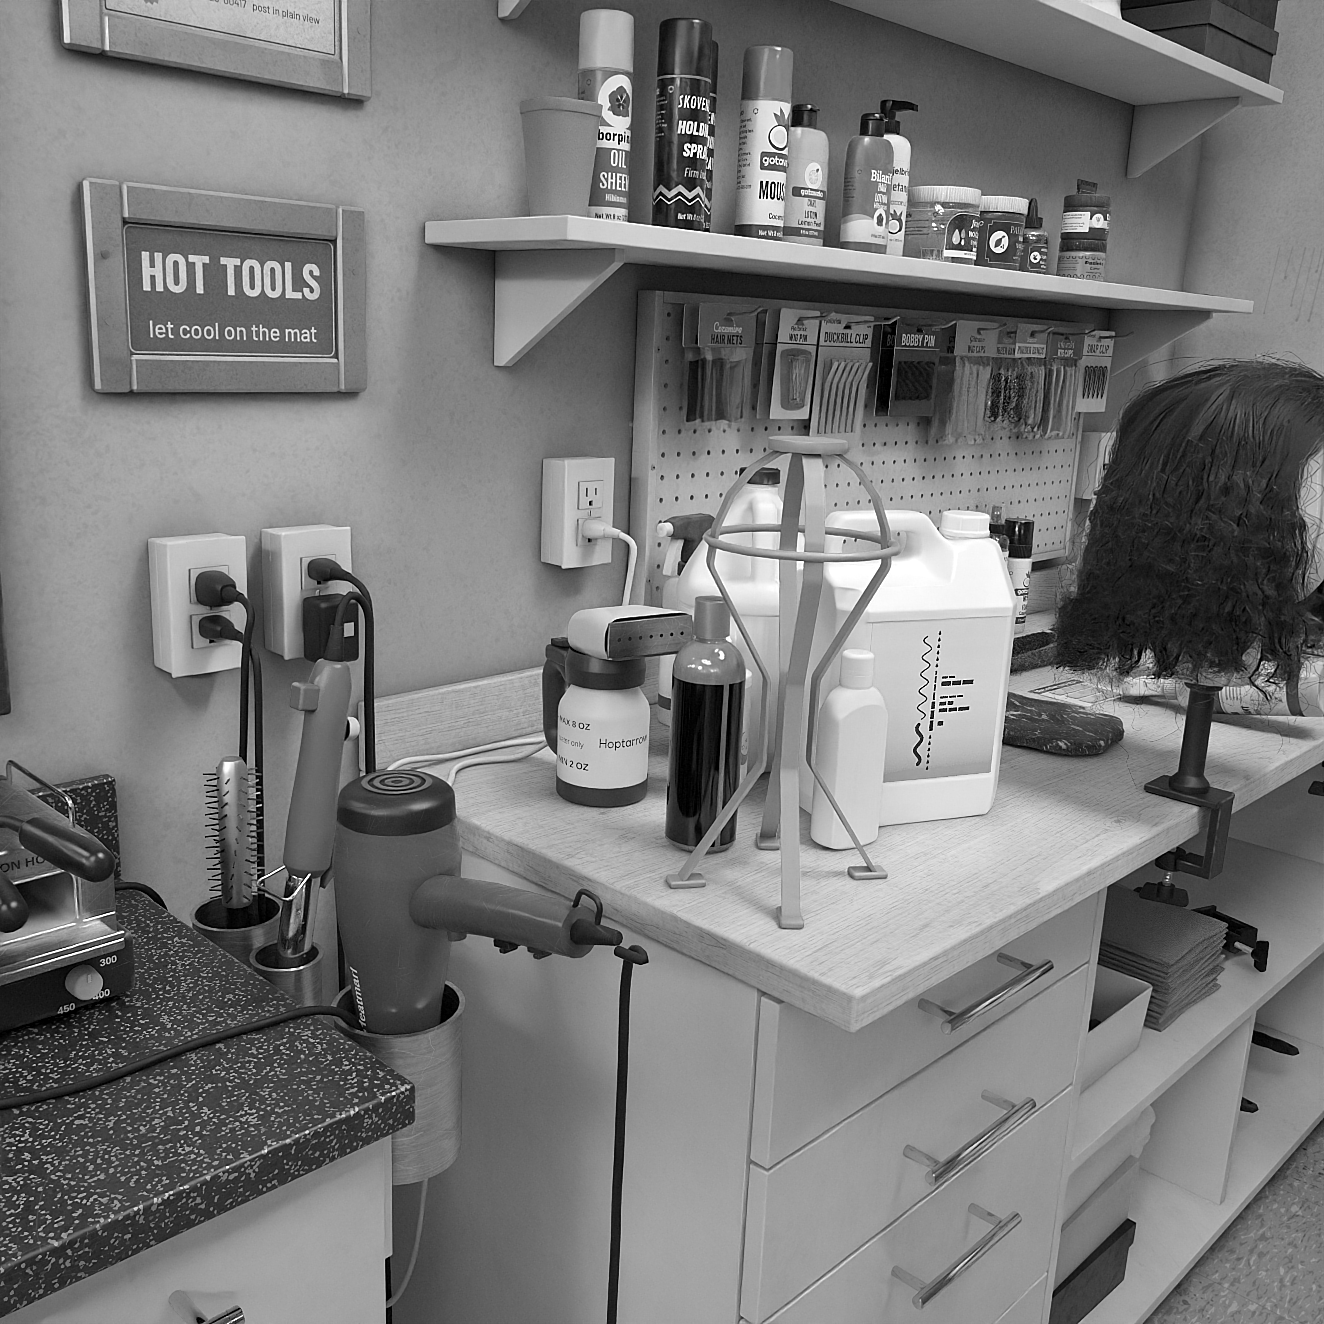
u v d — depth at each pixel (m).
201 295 1.081
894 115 1.551
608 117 1.227
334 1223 0.835
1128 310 2.193
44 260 0.994
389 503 1.260
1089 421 2.243
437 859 0.898
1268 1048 2.269
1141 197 2.220
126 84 1.012
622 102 1.229
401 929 0.897
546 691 1.306
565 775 1.224
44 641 1.051
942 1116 1.176
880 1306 1.163
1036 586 2.186
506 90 1.263
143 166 1.033
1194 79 1.913
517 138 1.283
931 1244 1.213
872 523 1.177
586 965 1.097
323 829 1.003
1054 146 1.990
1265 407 1.152
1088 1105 1.562
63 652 1.064
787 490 1.053
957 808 1.225
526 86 1.278
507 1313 1.257
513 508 1.372
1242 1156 2.055
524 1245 1.220
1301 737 1.542
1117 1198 1.703
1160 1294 1.746
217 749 1.181
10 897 0.758
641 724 1.216
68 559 1.052
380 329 1.216
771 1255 1.013
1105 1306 1.719
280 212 1.109
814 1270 1.066
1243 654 1.129
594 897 0.782
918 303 1.817
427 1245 1.342
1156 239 2.289
